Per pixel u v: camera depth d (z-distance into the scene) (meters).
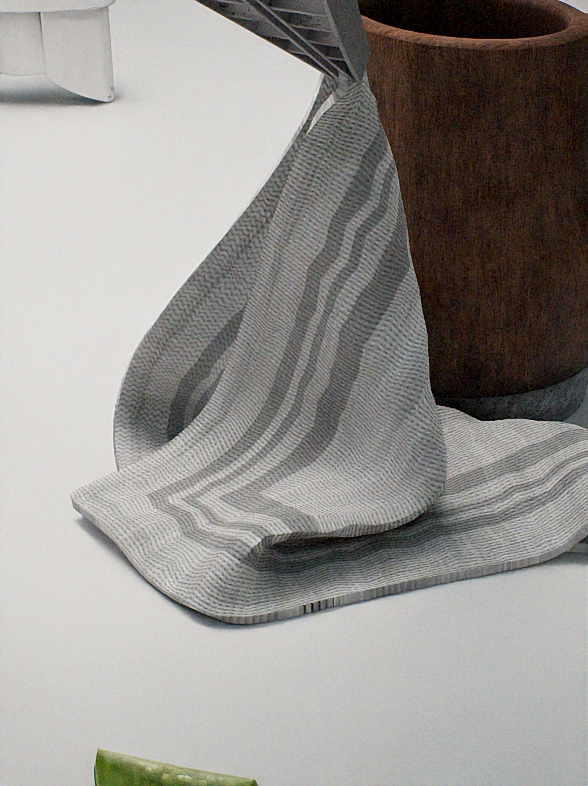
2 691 0.676
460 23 0.864
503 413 0.833
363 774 0.625
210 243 1.082
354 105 0.722
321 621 0.712
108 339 0.961
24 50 1.322
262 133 1.268
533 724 0.647
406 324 0.738
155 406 0.832
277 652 0.693
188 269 1.046
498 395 0.827
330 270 0.741
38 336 0.968
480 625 0.705
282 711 0.659
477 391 0.824
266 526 0.721
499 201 0.793
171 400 0.831
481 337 0.808
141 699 0.669
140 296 1.012
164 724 0.655
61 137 1.276
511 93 0.779
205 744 0.643
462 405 0.829
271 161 1.213
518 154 0.789
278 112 1.311
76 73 1.330
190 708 0.663
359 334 0.740
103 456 0.842
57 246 1.086
